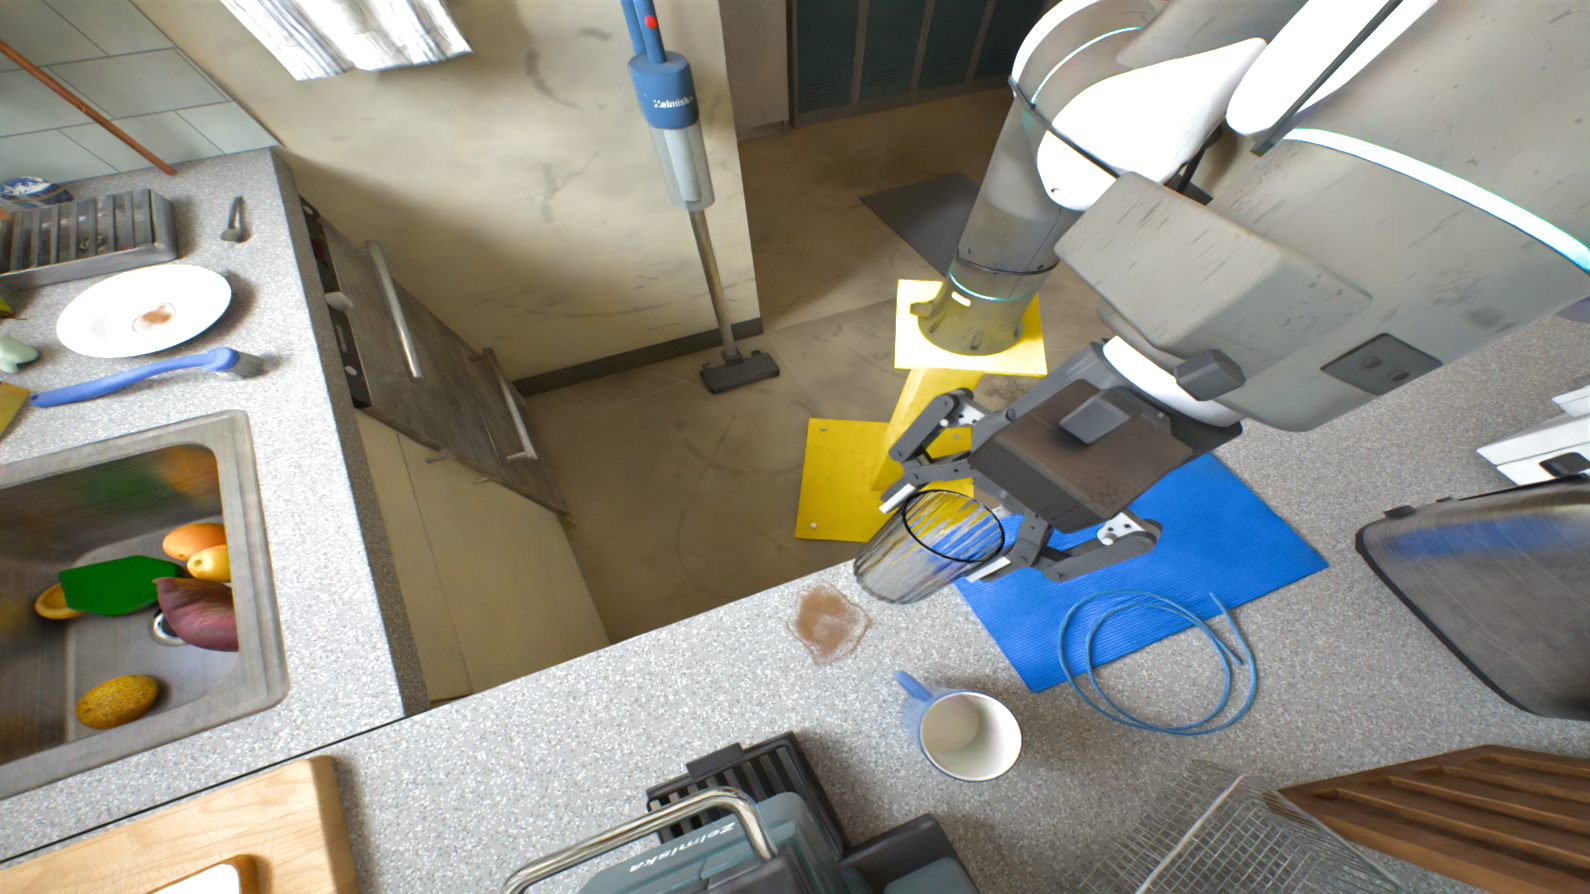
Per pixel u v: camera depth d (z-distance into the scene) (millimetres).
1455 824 372
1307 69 171
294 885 410
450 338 1258
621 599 1411
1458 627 509
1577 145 106
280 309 698
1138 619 534
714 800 242
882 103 2418
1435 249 124
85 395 615
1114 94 374
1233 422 194
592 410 1679
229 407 628
